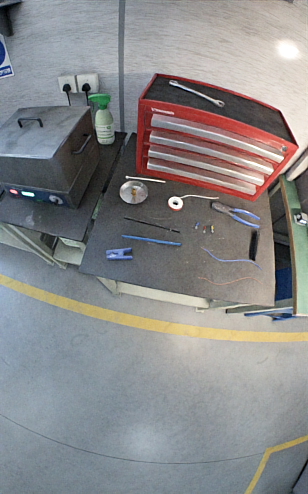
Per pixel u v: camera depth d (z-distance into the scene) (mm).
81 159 583
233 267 634
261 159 553
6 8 229
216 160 609
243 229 700
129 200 691
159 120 480
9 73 554
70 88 646
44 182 519
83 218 655
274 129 494
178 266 619
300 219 744
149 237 650
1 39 368
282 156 486
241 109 516
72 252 1156
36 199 621
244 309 1075
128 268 601
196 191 748
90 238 628
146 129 551
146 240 639
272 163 553
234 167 606
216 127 494
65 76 595
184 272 612
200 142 548
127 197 696
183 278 604
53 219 643
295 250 711
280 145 478
